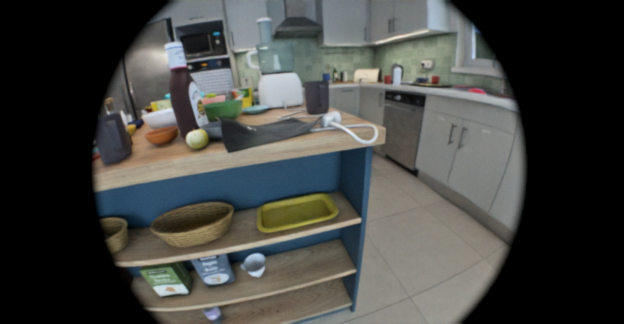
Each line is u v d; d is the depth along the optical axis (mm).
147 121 566
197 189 596
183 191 586
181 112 419
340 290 878
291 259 767
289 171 650
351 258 745
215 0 1801
